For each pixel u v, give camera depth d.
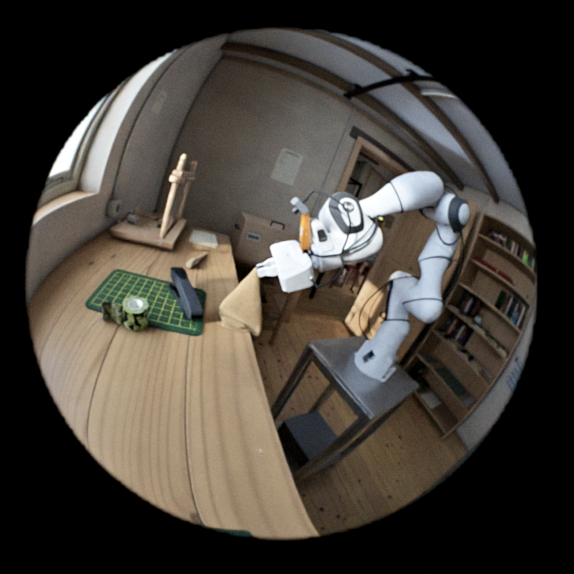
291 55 1.036
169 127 1.128
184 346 0.429
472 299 1.706
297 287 0.477
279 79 1.396
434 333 1.951
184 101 1.115
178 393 0.323
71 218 0.452
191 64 0.727
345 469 1.036
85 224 0.570
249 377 0.424
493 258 1.584
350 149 1.857
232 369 0.426
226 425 0.305
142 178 1.066
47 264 0.352
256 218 1.745
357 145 1.834
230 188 1.778
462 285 1.663
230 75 1.280
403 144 1.932
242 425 0.315
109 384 0.264
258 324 0.583
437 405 1.696
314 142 1.759
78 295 0.388
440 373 1.736
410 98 1.041
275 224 1.802
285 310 1.925
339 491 0.864
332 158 1.864
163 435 0.241
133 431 0.219
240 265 2.087
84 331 0.320
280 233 1.638
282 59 1.056
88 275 0.469
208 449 0.252
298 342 2.242
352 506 0.740
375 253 0.538
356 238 0.515
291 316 2.692
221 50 0.962
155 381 0.321
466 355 1.492
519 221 1.160
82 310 0.360
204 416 0.304
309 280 0.478
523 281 1.138
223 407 0.335
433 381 2.003
